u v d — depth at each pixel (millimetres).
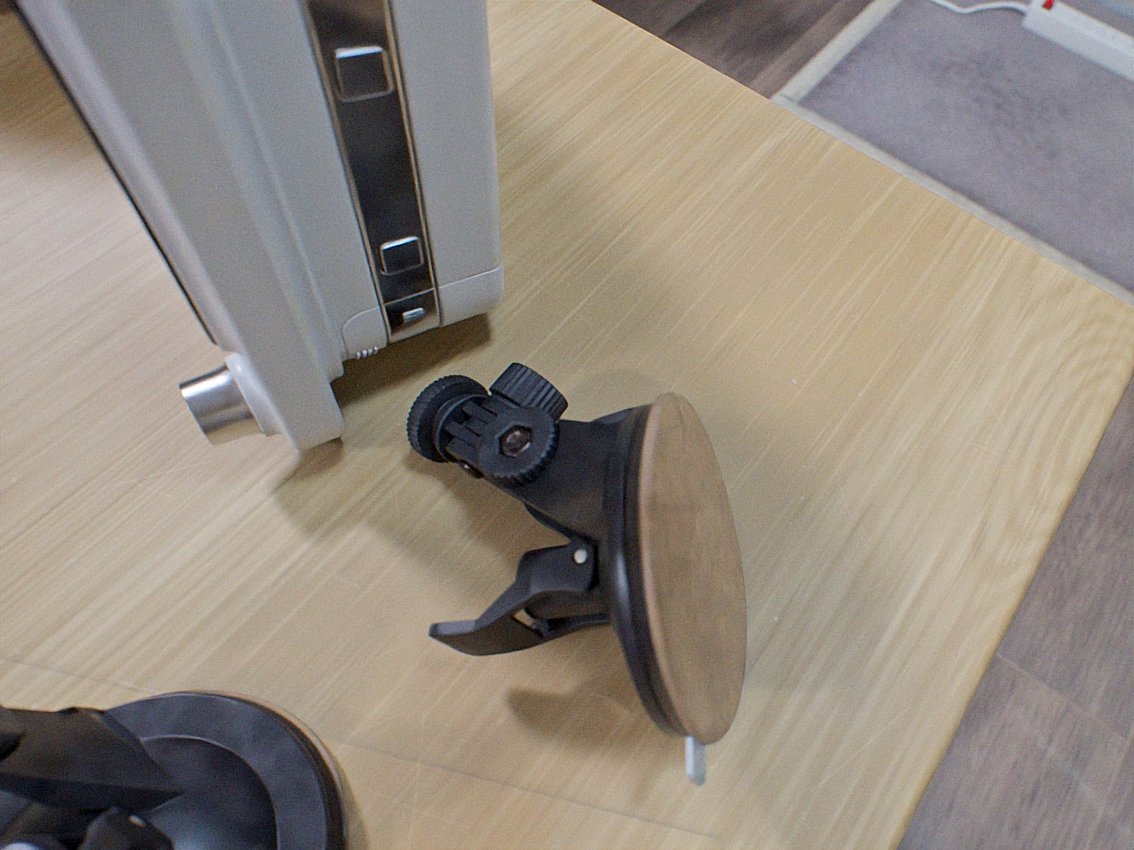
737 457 210
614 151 252
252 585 179
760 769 176
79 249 211
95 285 207
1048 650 974
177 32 101
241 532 184
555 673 180
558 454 165
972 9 1526
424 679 175
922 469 216
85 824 139
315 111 132
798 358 227
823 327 233
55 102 231
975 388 230
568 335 220
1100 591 1019
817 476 211
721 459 209
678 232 241
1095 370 239
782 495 207
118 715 156
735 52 1386
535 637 165
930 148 1344
